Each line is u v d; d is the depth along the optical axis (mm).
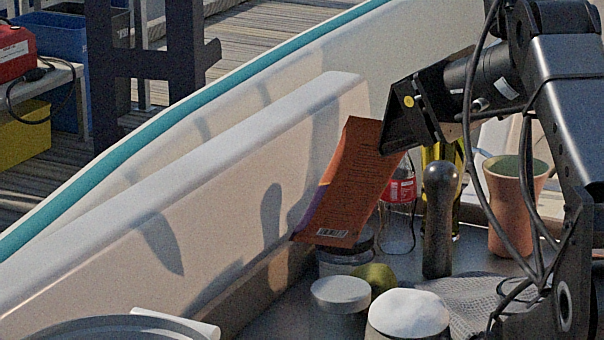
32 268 1130
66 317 1148
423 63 3310
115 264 1209
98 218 1239
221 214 1394
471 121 1151
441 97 1141
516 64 1036
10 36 4287
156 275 1285
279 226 1539
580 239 847
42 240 1191
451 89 1133
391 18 3090
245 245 1462
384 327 959
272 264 1477
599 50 973
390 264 1602
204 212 1357
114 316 1066
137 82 4928
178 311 1340
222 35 6094
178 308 1339
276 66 2593
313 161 1602
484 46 3784
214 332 1048
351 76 1712
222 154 1416
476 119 1081
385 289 1432
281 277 1507
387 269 1451
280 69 2595
